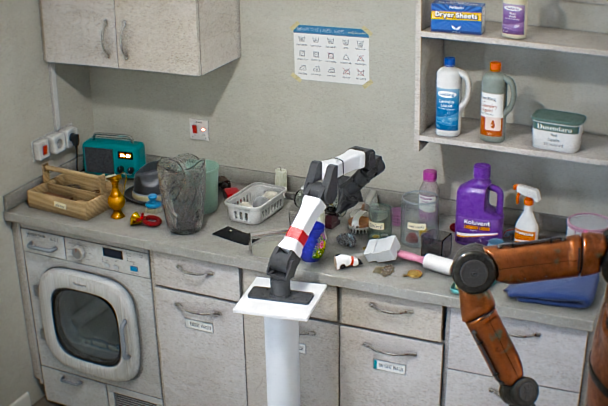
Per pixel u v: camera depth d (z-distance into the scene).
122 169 4.179
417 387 3.412
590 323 3.035
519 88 3.555
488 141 3.416
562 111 3.380
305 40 3.847
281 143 4.049
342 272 3.395
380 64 3.753
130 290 3.835
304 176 4.057
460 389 3.342
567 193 3.611
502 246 2.145
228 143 4.155
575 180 3.581
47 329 4.049
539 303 3.142
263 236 3.531
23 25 3.884
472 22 3.298
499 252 2.136
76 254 3.856
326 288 3.429
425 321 3.310
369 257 3.449
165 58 3.752
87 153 4.220
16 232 3.996
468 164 3.740
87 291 3.875
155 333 3.859
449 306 3.226
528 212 3.478
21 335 4.149
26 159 4.032
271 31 3.896
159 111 4.246
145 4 3.708
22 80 3.934
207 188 3.835
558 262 2.109
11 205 3.954
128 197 4.040
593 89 3.439
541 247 2.119
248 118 4.074
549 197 3.647
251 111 4.057
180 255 3.618
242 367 3.707
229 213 3.802
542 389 3.210
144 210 3.922
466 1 3.527
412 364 3.389
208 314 3.658
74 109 4.277
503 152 3.665
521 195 3.692
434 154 3.785
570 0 3.351
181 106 4.191
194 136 4.201
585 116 3.327
